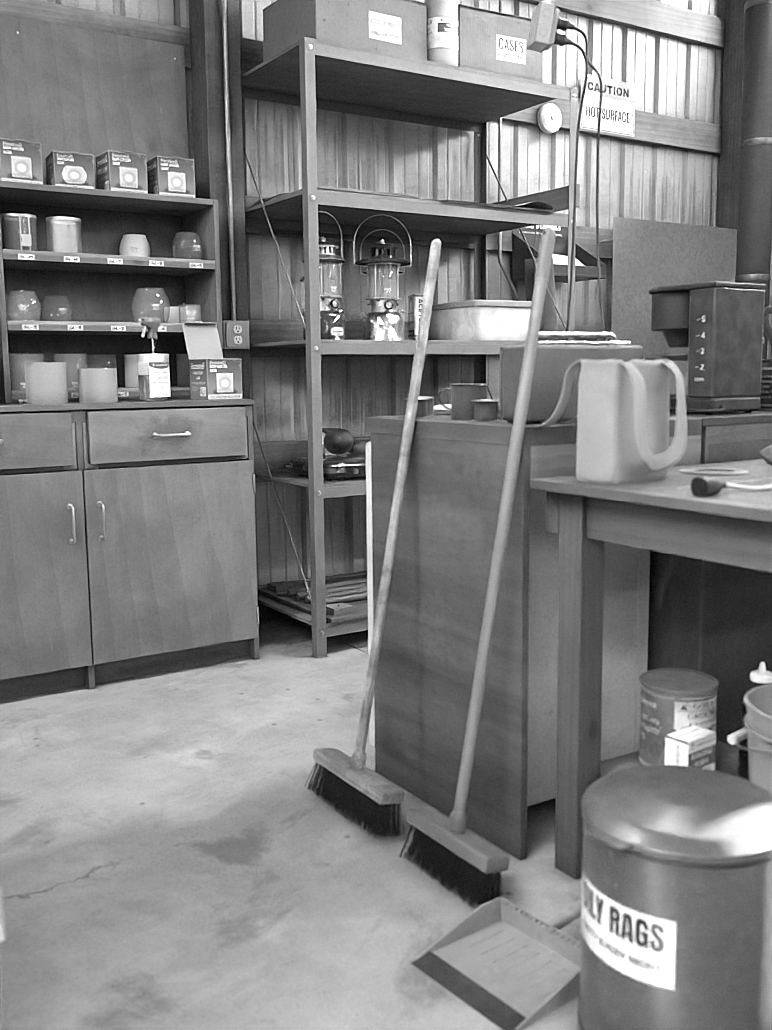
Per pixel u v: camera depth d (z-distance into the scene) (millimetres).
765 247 4579
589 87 4761
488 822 2167
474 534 2124
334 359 4220
